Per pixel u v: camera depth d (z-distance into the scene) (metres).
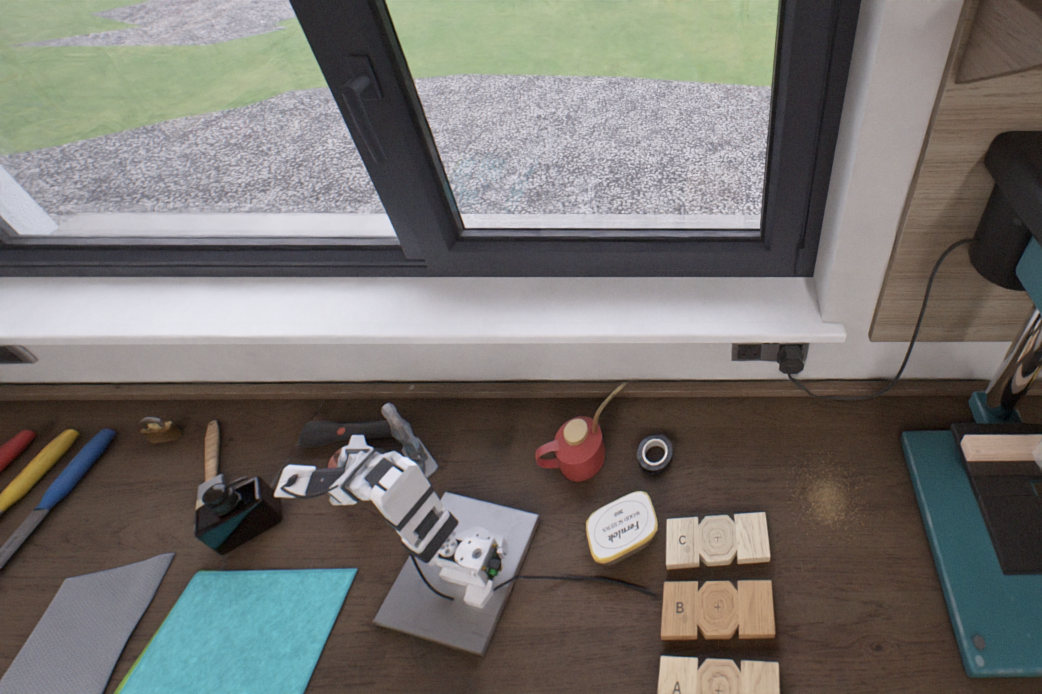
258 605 0.773
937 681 0.725
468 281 1.023
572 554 0.835
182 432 0.975
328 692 0.706
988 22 0.586
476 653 0.730
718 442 0.978
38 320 0.934
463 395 1.031
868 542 0.855
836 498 0.906
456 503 0.875
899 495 0.912
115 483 0.904
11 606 0.771
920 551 0.847
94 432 0.972
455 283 1.018
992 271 0.777
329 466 0.887
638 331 0.939
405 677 0.719
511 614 0.774
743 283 1.032
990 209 0.760
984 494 0.718
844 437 0.990
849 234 0.841
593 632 0.760
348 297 0.987
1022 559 0.659
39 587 0.789
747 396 1.049
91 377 1.028
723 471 0.938
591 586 0.803
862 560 0.836
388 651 0.740
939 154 0.731
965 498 0.883
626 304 0.986
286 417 1.001
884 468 0.947
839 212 0.842
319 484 0.778
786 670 0.732
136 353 0.987
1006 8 0.533
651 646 0.749
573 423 0.907
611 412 1.020
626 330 0.940
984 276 0.792
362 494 0.672
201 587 0.789
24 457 0.935
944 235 0.820
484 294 0.998
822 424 1.009
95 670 0.716
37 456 0.911
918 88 0.692
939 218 0.800
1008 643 0.736
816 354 1.024
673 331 0.940
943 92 0.676
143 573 0.801
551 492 0.906
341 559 0.824
